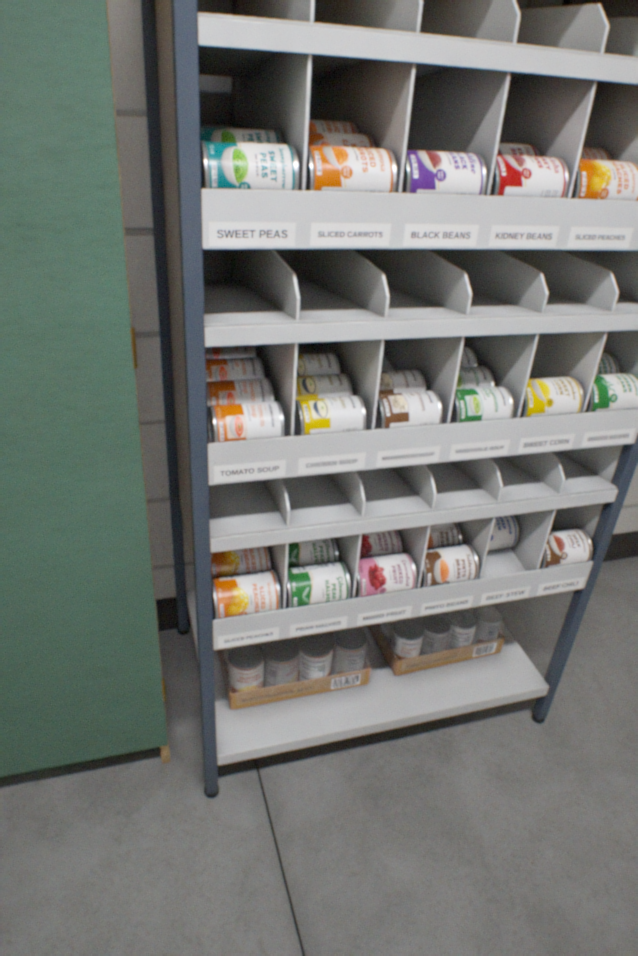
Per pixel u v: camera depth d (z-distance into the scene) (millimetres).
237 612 1144
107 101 778
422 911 1218
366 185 836
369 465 1059
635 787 1466
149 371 1421
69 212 828
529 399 1094
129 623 1193
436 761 1495
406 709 1454
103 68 760
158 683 1290
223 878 1246
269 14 885
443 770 1477
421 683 1519
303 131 791
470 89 901
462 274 974
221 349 1117
